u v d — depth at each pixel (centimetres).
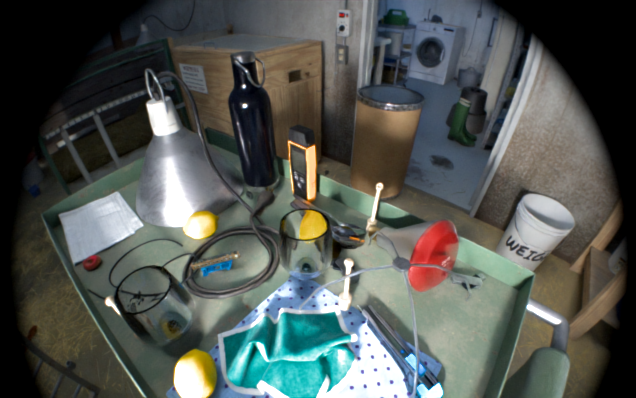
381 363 37.1
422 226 40.4
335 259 50.0
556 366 31.8
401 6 402.6
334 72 179.9
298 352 35.2
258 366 36.6
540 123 123.9
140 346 38.5
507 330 39.6
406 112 149.1
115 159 190.9
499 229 174.0
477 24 352.2
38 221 184.8
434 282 42.2
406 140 163.5
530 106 122.5
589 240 137.4
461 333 40.0
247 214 58.8
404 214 51.9
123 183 66.6
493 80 266.8
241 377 34.9
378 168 176.3
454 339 39.4
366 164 178.4
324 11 158.1
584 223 134.9
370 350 38.3
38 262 155.4
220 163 59.9
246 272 48.0
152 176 53.4
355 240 49.2
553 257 157.2
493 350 38.0
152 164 52.8
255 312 42.5
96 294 44.2
